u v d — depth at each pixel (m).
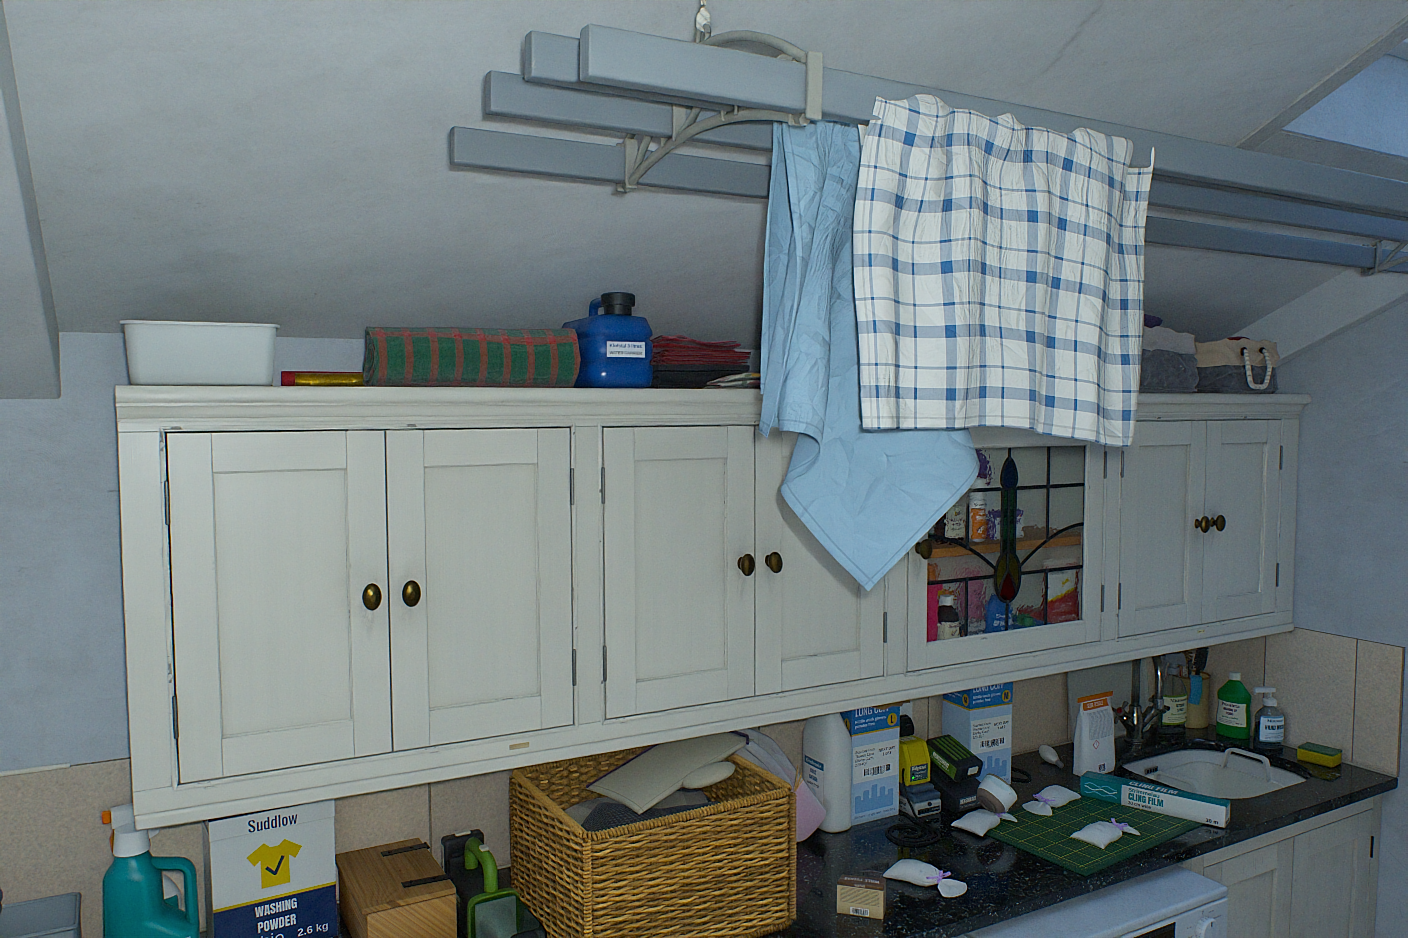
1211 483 2.571
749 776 1.928
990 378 1.053
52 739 1.695
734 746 1.985
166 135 1.308
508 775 2.069
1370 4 1.557
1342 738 2.652
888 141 0.970
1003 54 1.502
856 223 0.967
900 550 1.131
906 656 2.129
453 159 1.176
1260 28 1.562
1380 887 2.580
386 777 1.629
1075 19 1.460
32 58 1.150
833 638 2.050
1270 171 1.248
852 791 2.274
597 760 1.992
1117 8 1.455
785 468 1.976
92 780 1.718
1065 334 1.100
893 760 2.326
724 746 1.986
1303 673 2.741
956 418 1.015
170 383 1.446
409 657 1.643
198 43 1.181
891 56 1.456
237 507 1.520
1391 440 2.534
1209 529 2.577
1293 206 1.707
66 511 1.690
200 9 1.137
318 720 1.590
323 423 1.563
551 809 1.731
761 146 1.215
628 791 1.884
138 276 1.578
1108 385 1.133
